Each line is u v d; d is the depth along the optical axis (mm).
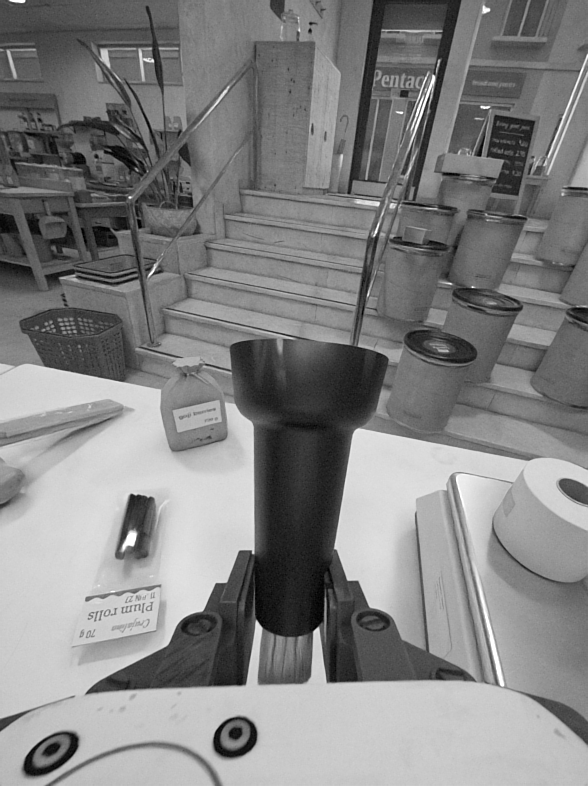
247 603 103
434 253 1747
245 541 389
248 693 58
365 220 2615
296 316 2303
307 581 110
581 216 1928
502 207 4267
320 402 99
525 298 2039
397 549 399
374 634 84
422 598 334
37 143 5710
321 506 110
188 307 2335
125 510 380
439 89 3962
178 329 2325
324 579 113
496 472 528
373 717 52
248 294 2335
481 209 2119
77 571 342
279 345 98
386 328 2143
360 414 107
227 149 2504
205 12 1962
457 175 2028
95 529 383
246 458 502
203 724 51
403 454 544
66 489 425
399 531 420
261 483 113
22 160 6141
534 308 2067
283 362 98
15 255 3470
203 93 2182
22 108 5648
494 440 1671
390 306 1948
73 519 390
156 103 4951
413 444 568
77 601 318
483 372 1749
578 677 191
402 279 1842
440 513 318
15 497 407
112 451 488
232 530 399
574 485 248
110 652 288
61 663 277
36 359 2244
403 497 467
